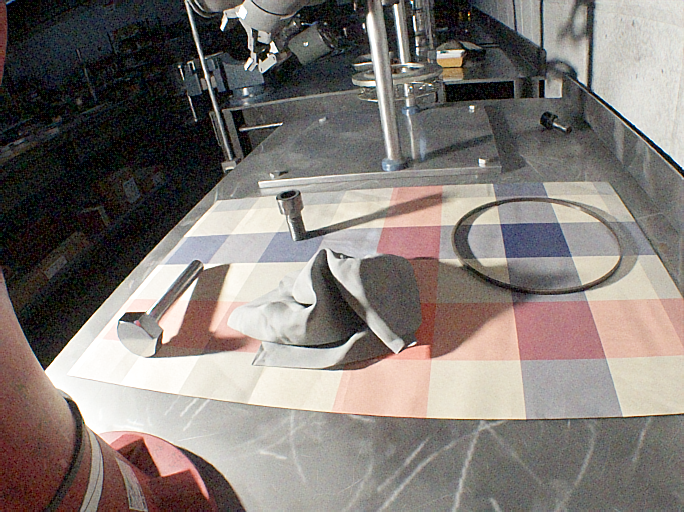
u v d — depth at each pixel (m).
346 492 0.251
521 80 1.120
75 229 2.508
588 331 0.324
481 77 1.162
